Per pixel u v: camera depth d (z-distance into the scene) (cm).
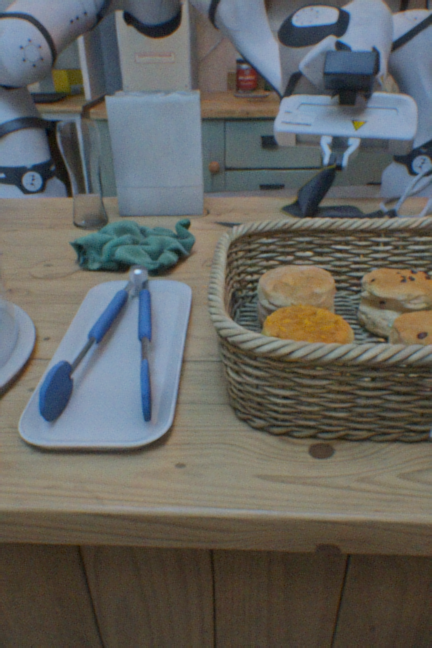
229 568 37.5
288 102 76.0
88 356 43.5
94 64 208.9
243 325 47.7
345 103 72.2
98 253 61.5
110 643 43.7
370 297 44.2
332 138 73.2
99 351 44.1
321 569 37.1
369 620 40.1
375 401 32.2
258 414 35.0
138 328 43.4
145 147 71.9
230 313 44.2
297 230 50.2
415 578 37.1
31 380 41.6
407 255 50.7
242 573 37.8
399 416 33.1
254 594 39.1
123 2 99.6
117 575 38.6
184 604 40.1
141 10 99.6
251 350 31.5
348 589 38.1
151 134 71.0
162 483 32.0
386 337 44.4
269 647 42.9
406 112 70.7
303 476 32.3
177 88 193.8
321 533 30.4
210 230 71.5
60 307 52.5
